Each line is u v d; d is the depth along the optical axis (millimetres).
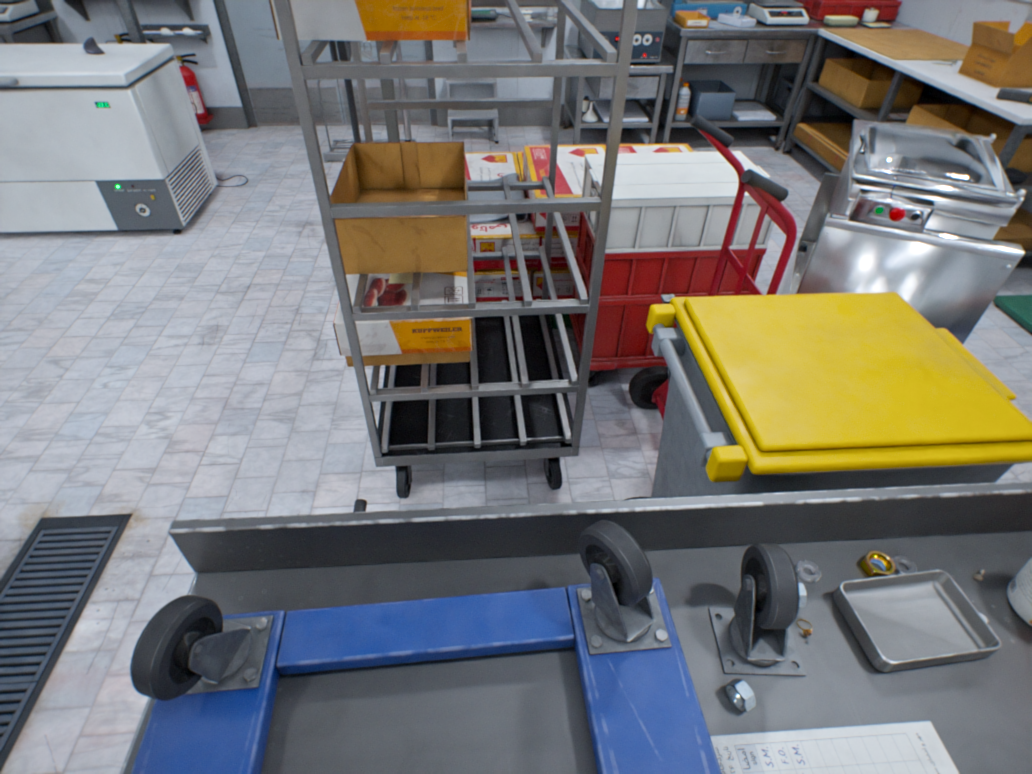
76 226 3370
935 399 1032
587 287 2236
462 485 2071
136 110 2987
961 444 973
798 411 1005
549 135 4861
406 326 1681
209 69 4590
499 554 824
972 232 1747
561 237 1807
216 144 4619
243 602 777
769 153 4598
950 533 864
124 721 1486
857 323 1206
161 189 3260
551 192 2059
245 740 618
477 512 769
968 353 1166
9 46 3263
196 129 3626
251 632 701
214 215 3669
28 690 1540
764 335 1171
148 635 565
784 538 844
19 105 2934
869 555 820
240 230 3520
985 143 2000
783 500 789
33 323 2780
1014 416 1002
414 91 4841
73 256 3263
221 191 3944
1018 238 3053
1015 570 825
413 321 1672
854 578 813
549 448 1927
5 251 3298
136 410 2340
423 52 4656
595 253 1456
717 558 834
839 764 641
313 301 2947
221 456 2162
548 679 707
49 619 1706
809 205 3875
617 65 1173
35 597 1736
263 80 4716
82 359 2580
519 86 4816
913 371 1090
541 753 647
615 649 690
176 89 3394
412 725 667
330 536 770
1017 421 992
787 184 4137
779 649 718
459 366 2240
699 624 761
